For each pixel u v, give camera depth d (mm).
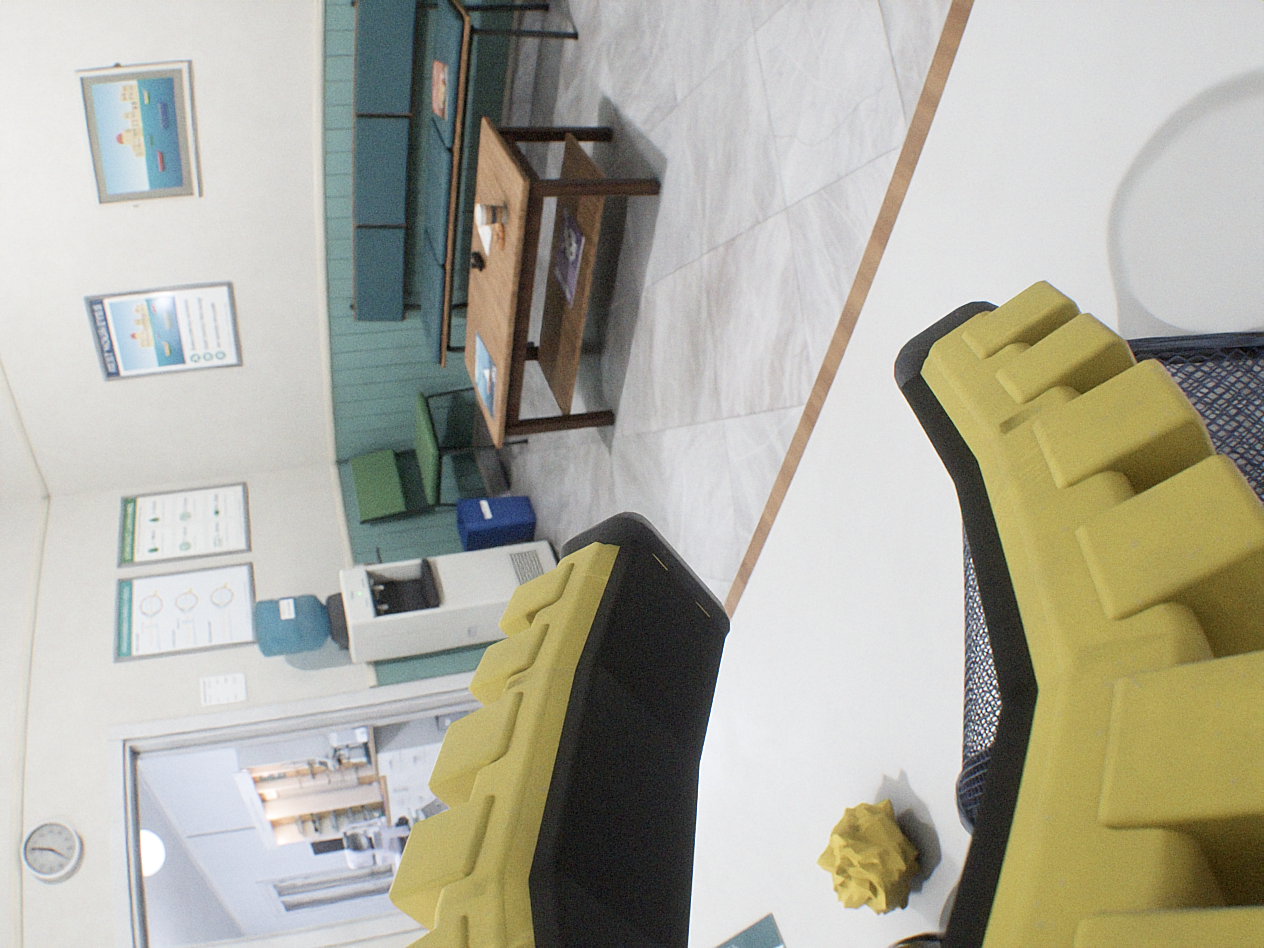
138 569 3976
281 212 3610
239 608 3924
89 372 3783
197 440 4293
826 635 345
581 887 66
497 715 87
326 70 3235
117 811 3066
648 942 68
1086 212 202
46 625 3632
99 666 3546
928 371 85
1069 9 192
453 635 3847
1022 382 69
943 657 277
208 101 3148
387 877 10502
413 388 4547
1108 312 200
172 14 2853
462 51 2925
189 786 7473
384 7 3039
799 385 1986
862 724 325
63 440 3981
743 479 2291
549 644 93
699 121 2264
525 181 2362
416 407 4431
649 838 77
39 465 4023
